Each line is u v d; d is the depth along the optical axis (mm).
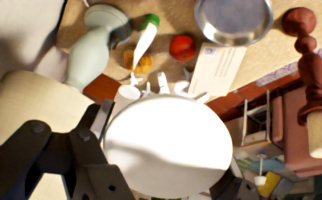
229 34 434
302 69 309
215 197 113
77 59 417
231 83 561
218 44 436
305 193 3020
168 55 579
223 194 110
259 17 378
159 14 471
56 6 481
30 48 469
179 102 97
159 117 101
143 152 111
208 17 414
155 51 579
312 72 291
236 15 391
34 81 282
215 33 436
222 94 587
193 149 107
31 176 77
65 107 288
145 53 570
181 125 102
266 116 2105
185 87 573
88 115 109
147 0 446
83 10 510
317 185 2894
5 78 302
